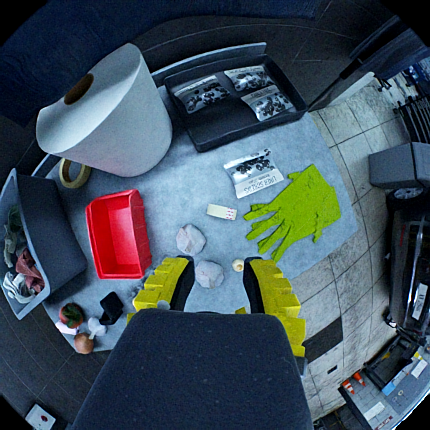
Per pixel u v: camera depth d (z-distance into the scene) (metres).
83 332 0.343
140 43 0.183
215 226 0.339
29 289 0.269
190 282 0.103
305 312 1.319
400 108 0.976
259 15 0.090
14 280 0.212
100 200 0.297
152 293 0.071
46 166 0.284
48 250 0.226
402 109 0.948
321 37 0.244
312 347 1.380
